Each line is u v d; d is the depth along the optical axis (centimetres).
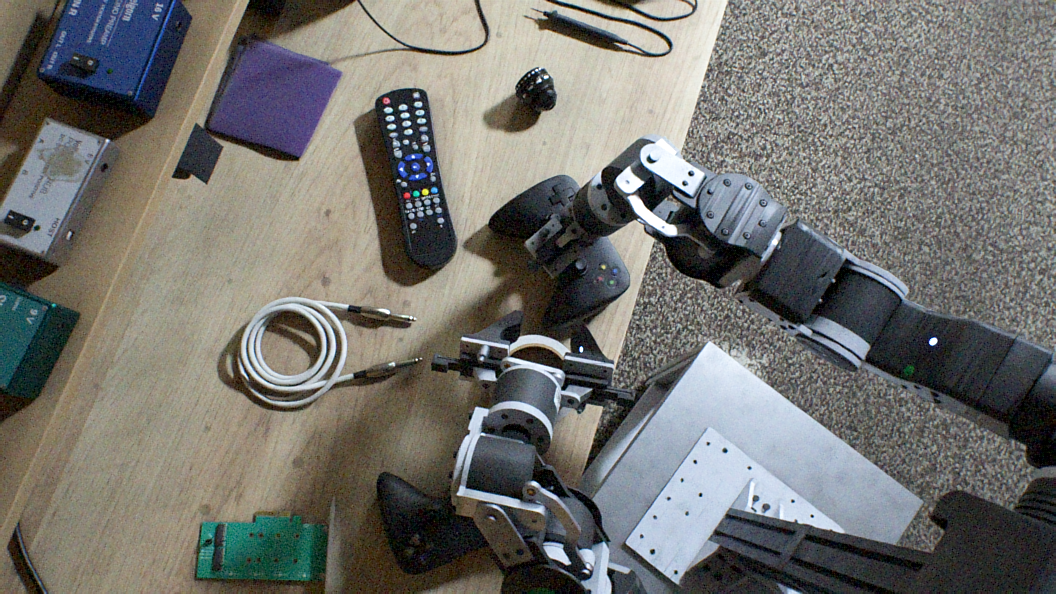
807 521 120.3
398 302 88.1
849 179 182.3
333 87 92.7
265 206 90.1
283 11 95.0
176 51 71.2
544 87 89.0
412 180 88.6
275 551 82.2
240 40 93.9
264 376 85.3
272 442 84.9
